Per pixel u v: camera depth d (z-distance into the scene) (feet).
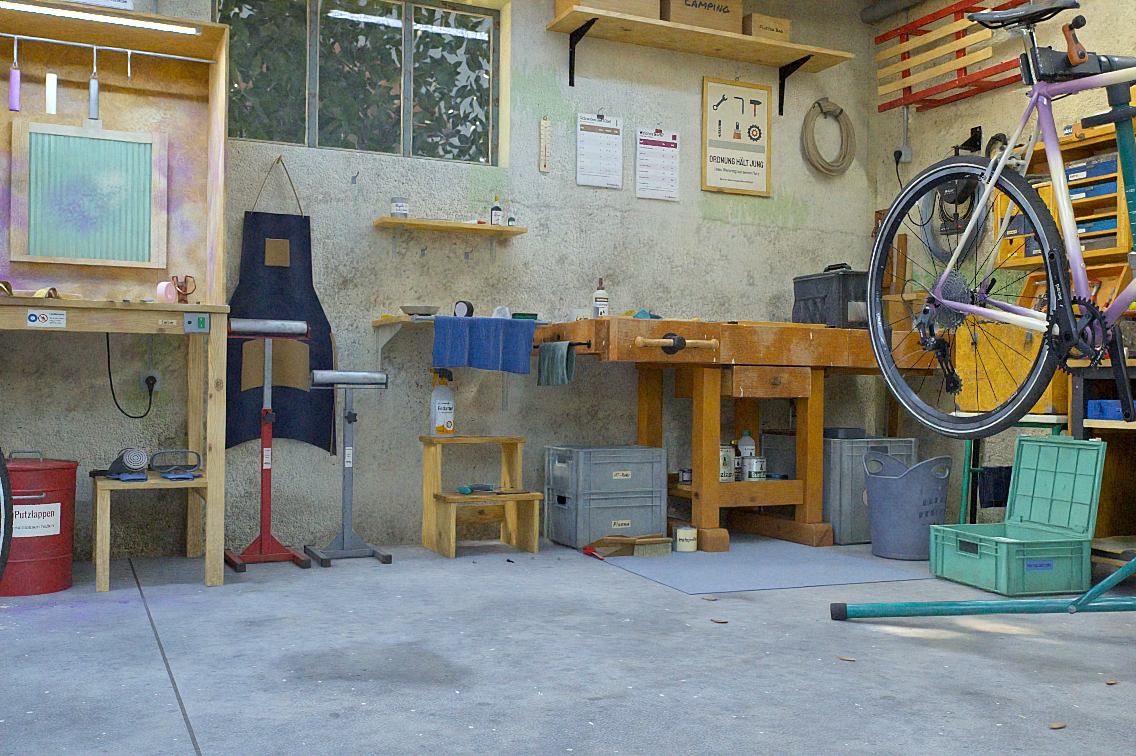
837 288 14.791
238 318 12.944
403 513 13.914
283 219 13.202
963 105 15.493
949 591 11.040
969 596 10.782
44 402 12.188
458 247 14.226
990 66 15.059
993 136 14.849
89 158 11.854
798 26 16.500
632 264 15.302
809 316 15.310
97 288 11.952
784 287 16.380
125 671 7.619
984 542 11.079
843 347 14.265
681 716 6.723
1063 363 7.606
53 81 10.990
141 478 10.763
